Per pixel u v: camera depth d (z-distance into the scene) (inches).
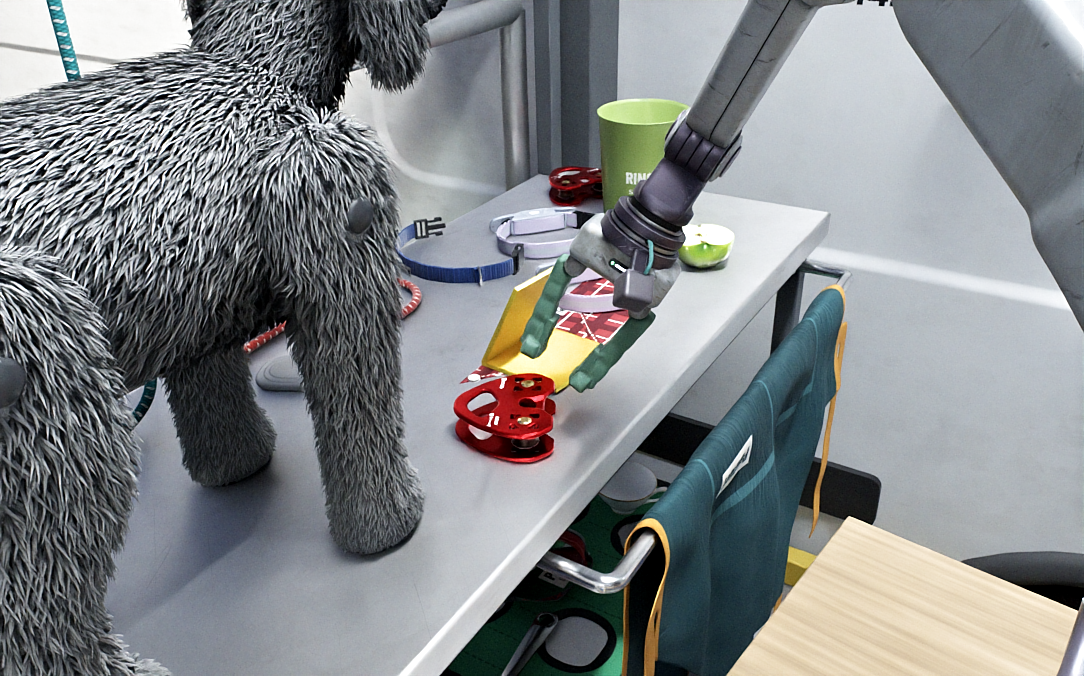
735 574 39.02
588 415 33.59
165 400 35.25
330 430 24.93
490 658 48.62
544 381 33.42
